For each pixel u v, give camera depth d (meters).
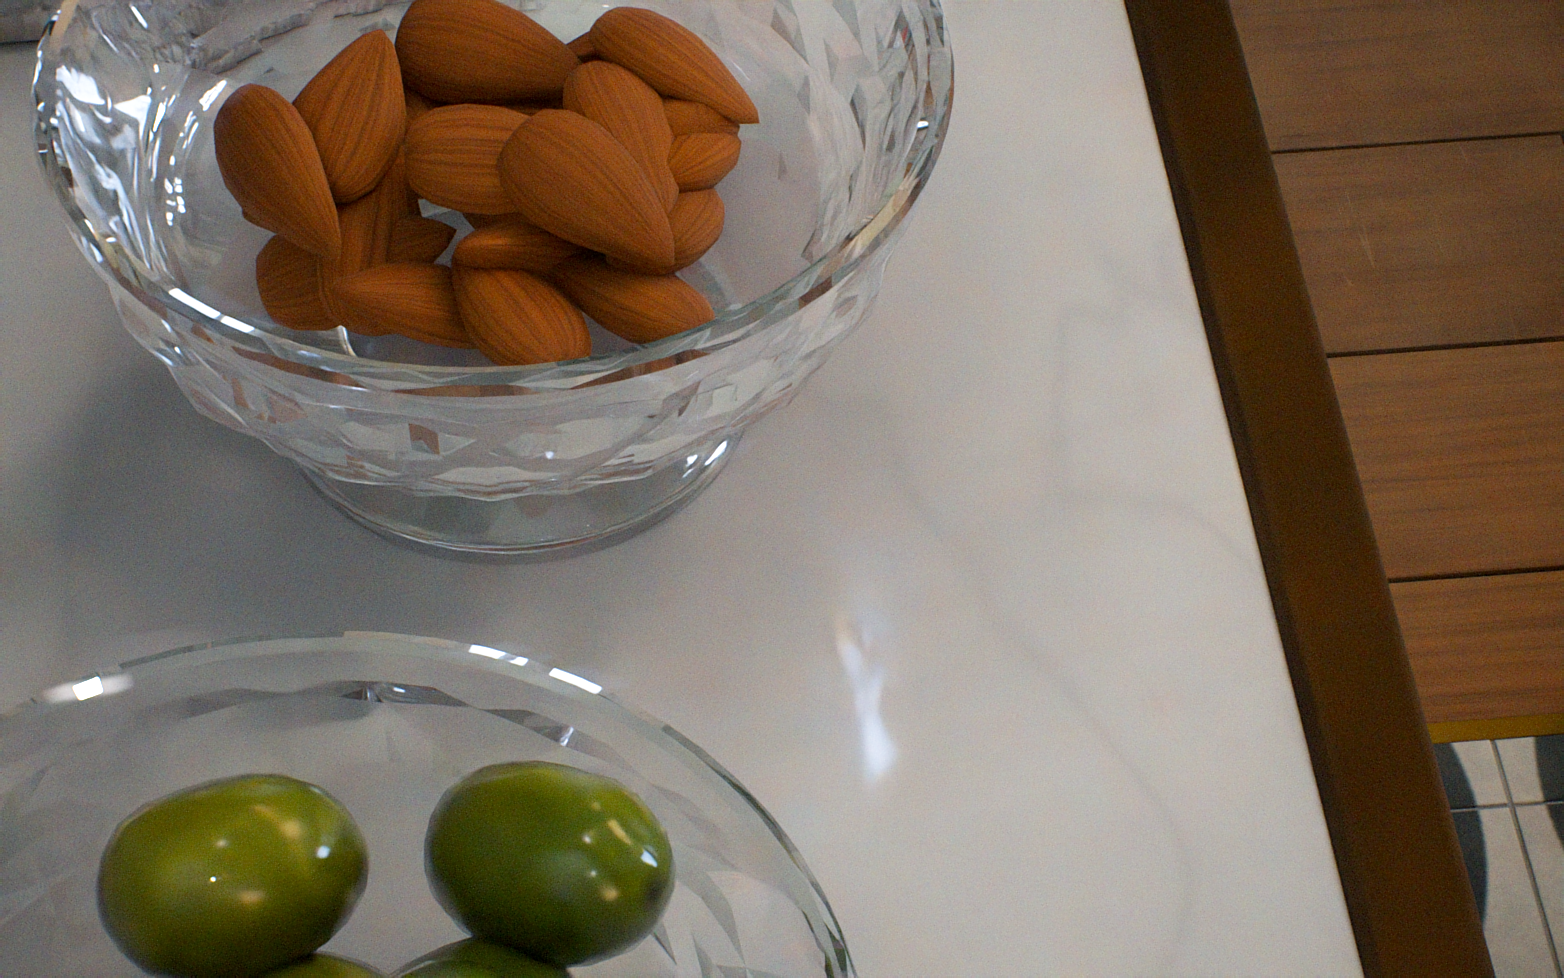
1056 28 0.539
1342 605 0.468
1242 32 2.158
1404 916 0.437
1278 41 2.152
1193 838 0.445
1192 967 0.433
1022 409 0.491
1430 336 1.998
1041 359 0.496
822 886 0.441
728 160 0.462
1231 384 0.493
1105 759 0.453
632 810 0.375
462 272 0.455
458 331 0.454
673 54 0.466
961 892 0.440
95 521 0.478
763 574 0.472
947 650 0.464
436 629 0.466
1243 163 0.520
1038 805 0.448
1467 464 1.938
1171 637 0.465
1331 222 2.055
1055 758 0.453
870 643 0.465
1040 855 0.443
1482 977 0.431
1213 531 0.477
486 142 0.455
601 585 0.471
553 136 0.452
